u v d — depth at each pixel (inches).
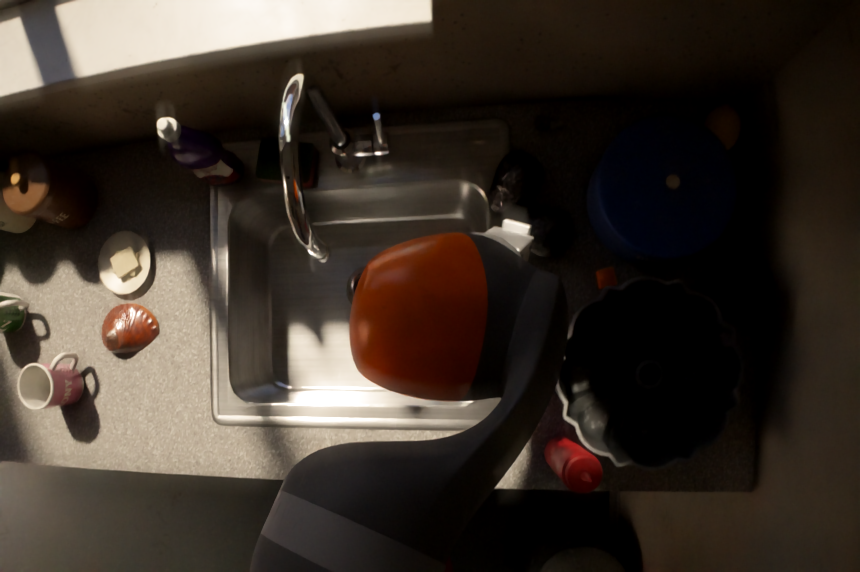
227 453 39.03
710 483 32.08
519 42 27.27
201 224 38.75
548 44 27.30
